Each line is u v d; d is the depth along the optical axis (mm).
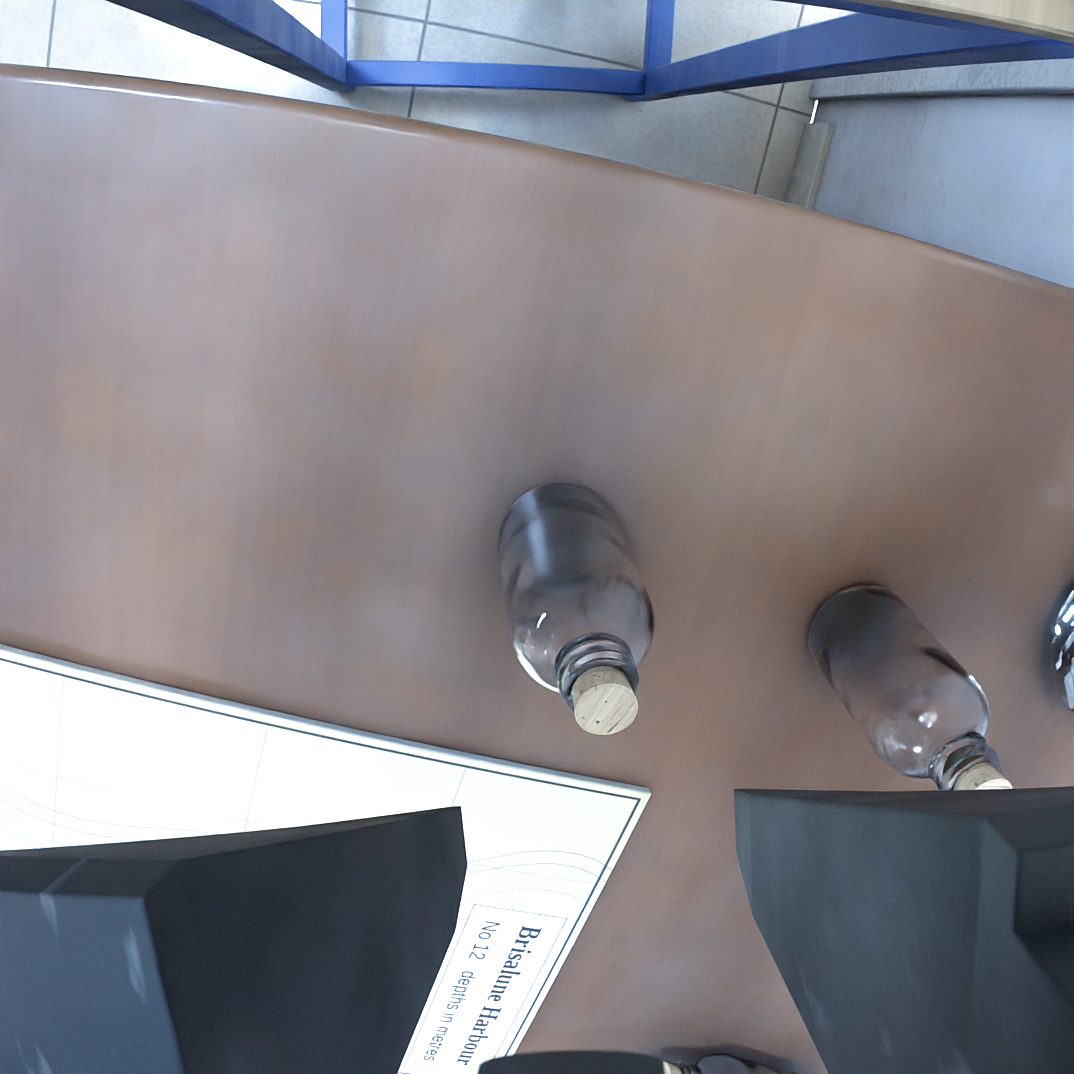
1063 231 611
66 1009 59
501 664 322
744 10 1018
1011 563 329
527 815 349
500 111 1045
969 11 261
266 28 464
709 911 392
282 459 280
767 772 359
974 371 293
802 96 1071
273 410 273
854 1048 84
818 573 320
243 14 406
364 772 331
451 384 276
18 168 232
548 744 340
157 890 59
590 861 364
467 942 378
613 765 348
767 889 111
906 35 392
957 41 350
